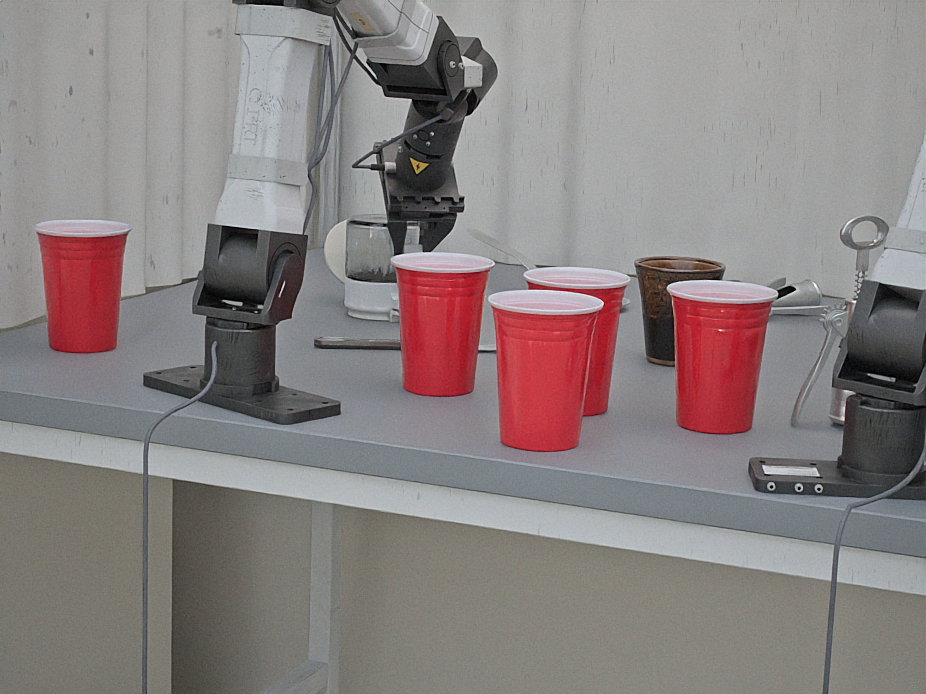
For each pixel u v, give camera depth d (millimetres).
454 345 1779
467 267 1835
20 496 2325
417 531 2788
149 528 2583
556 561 2701
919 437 1510
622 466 1572
